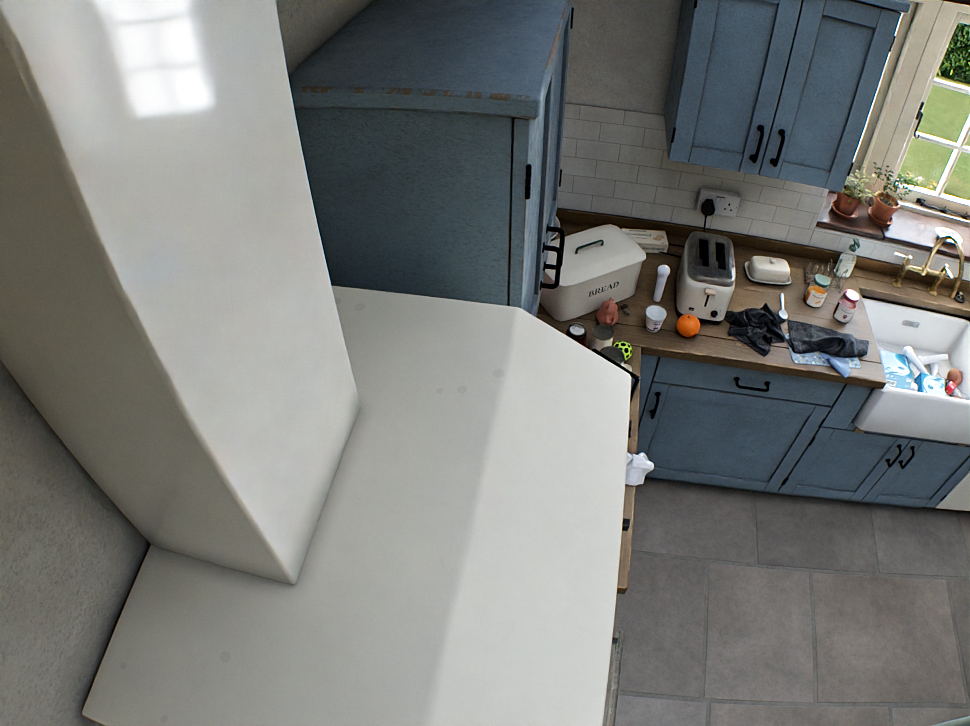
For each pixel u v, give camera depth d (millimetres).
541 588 622
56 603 450
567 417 765
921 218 2262
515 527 643
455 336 783
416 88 698
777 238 2278
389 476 652
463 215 837
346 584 572
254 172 398
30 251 272
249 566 554
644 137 2085
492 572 601
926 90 1929
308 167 815
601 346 1886
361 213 862
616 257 1987
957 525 2504
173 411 361
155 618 536
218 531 501
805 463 2349
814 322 2069
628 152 2142
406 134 755
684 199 2241
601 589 661
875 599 2302
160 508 494
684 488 2696
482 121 725
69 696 460
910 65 1842
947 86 1895
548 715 551
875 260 2232
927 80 1862
